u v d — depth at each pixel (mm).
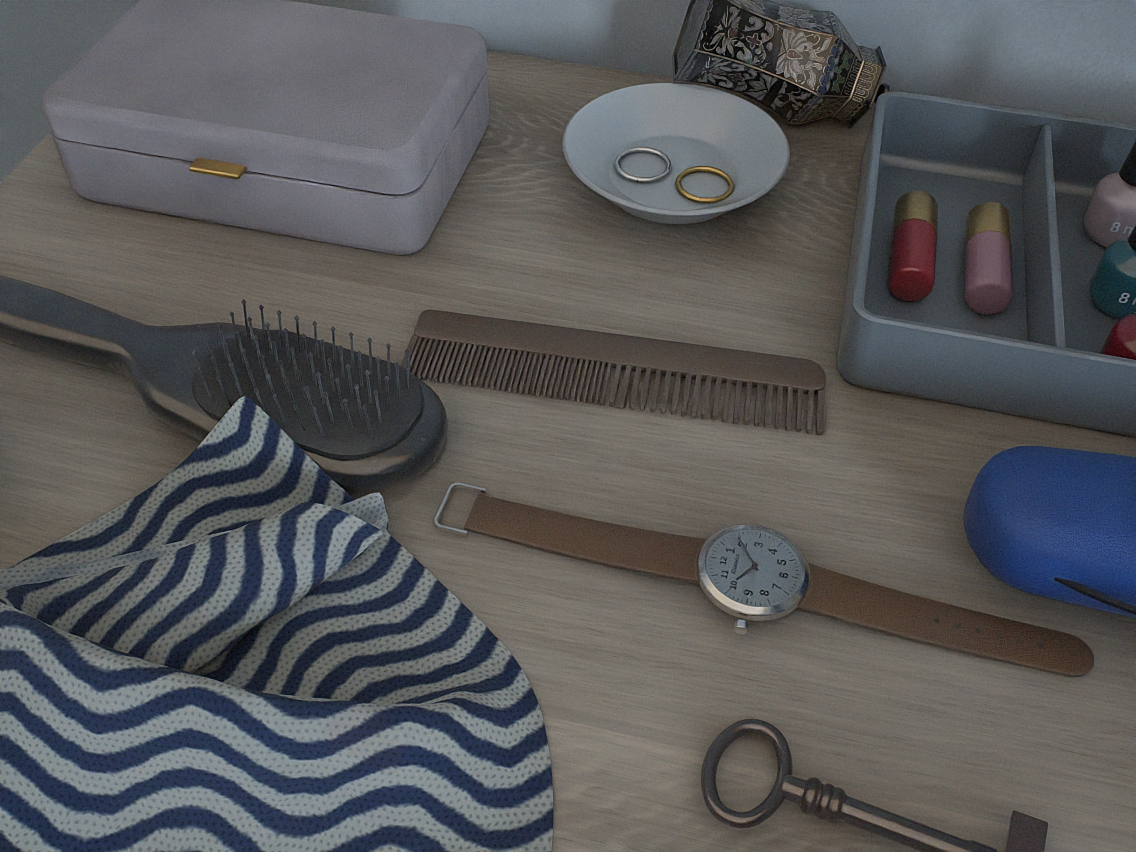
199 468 428
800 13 571
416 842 339
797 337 490
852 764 359
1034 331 477
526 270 517
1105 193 516
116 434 447
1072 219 544
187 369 446
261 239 529
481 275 514
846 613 391
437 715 347
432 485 432
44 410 455
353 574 403
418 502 427
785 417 459
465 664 378
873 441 451
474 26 657
